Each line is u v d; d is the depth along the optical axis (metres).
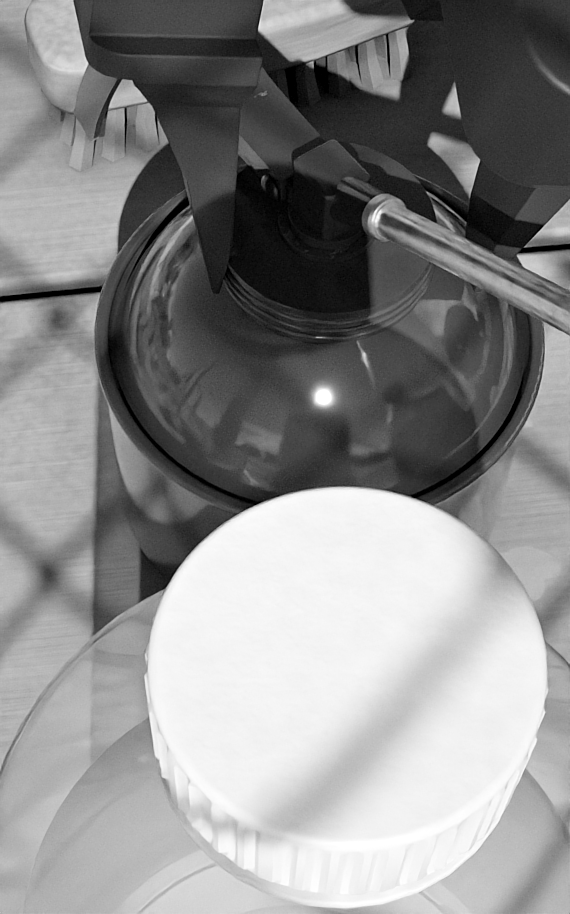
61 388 0.473
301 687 0.167
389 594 0.172
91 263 0.493
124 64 0.289
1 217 0.501
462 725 0.165
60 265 0.493
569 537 0.453
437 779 0.163
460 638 0.170
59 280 0.492
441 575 0.173
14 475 0.459
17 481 0.458
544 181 0.241
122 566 0.446
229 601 0.171
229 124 0.322
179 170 0.511
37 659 0.433
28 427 0.466
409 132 0.520
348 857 0.163
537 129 0.229
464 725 0.165
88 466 0.461
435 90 0.529
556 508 0.458
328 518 0.176
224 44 0.294
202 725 0.165
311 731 0.165
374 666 0.168
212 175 0.334
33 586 0.443
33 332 0.481
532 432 0.469
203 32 0.294
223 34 0.295
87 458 0.462
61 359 0.477
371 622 0.171
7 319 0.483
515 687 0.168
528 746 0.165
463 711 0.166
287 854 0.165
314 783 0.162
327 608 0.171
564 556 0.451
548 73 0.219
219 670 0.168
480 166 0.377
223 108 0.318
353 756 0.164
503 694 0.167
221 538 0.175
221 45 0.294
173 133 0.322
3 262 0.493
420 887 0.177
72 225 0.500
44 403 0.470
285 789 0.162
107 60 0.289
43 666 0.432
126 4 0.287
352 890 0.172
